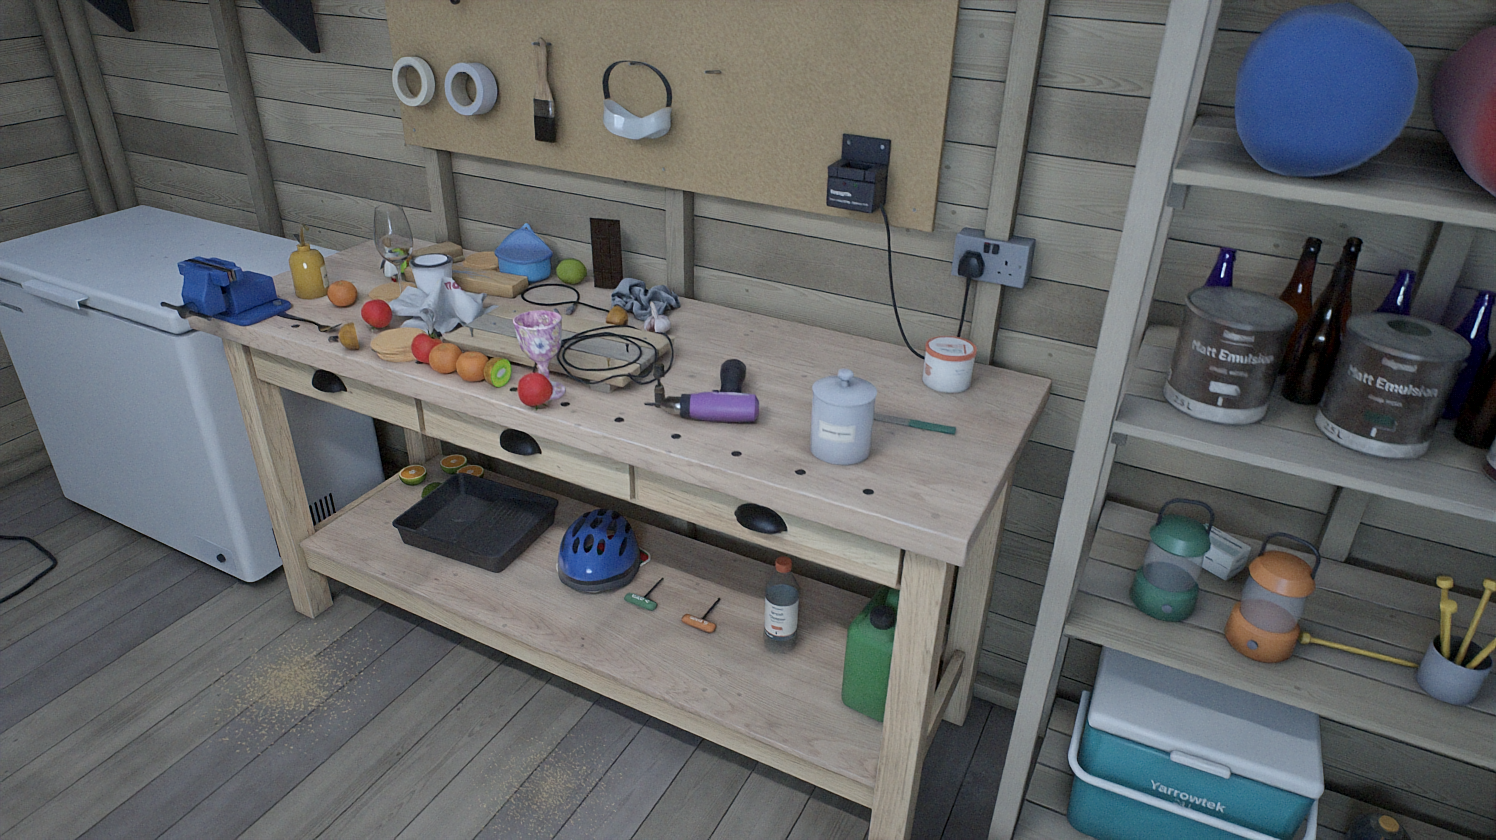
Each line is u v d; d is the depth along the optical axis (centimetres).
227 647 242.4
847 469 157.4
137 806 199.5
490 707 227.3
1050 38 167.5
